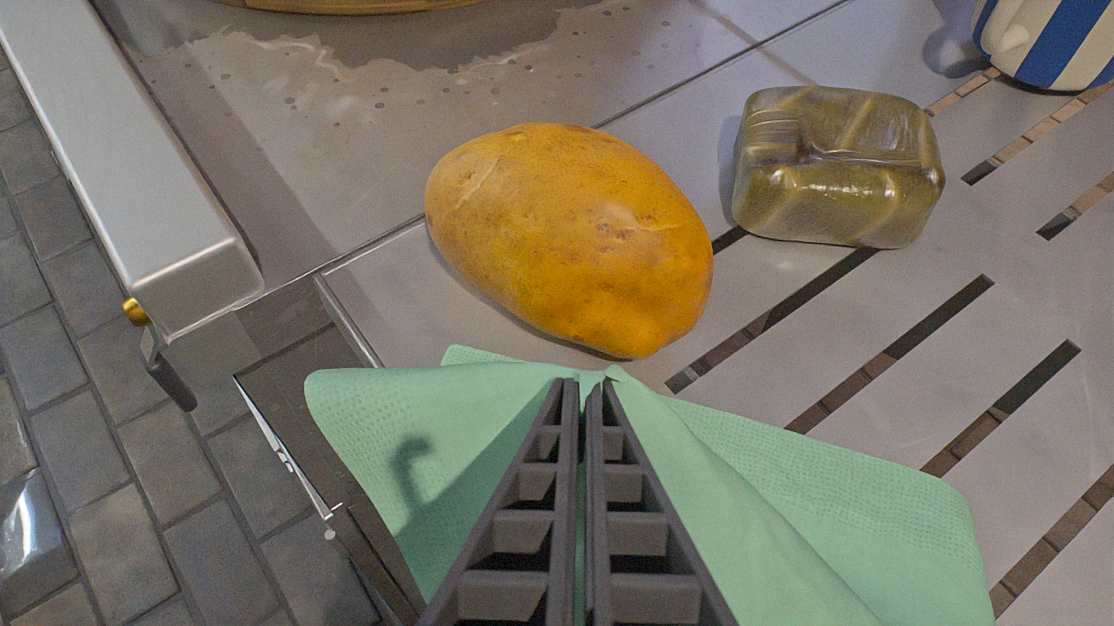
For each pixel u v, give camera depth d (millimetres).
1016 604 250
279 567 1078
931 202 309
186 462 1165
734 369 299
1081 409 292
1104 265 333
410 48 409
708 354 1294
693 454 158
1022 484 274
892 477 270
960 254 335
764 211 319
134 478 1152
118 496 1132
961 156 370
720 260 330
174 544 1095
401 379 182
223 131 371
